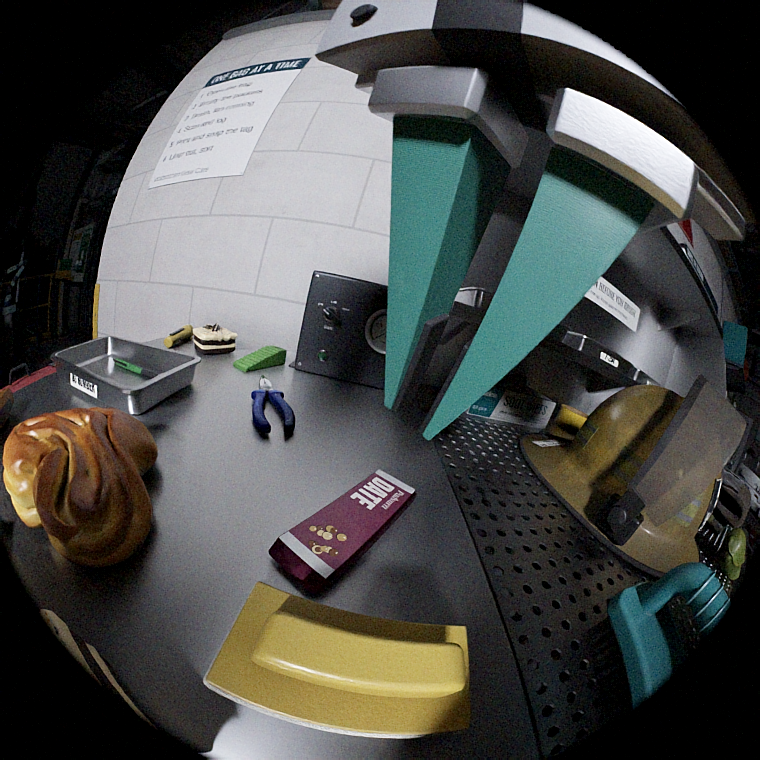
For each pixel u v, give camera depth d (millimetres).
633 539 139
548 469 281
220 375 336
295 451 226
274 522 143
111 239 434
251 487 165
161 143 338
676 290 363
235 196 463
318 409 324
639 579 102
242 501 149
